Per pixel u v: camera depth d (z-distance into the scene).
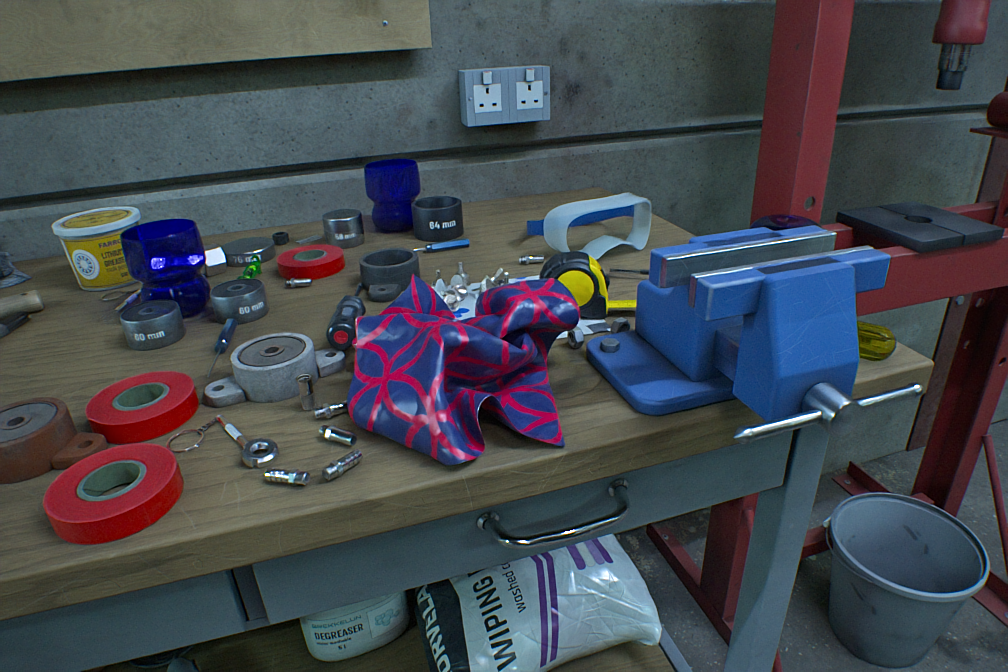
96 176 0.961
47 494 0.436
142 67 0.892
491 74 1.032
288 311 0.752
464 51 1.054
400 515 0.471
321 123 1.032
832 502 1.739
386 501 0.462
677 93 1.202
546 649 1.001
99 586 0.418
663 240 0.930
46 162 0.932
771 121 0.970
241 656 1.099
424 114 1.077
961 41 0.958
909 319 1.671
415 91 1.057
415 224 0.966
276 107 1.002
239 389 0.572
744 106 1.257
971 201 1.565
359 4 0.946
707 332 0.531
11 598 0.402
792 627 1.390
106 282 0.831
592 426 0.523
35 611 0.411
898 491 1.764
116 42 0.870
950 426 1.481
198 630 0.527
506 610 1.016
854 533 1.403
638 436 0.513
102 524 0.414
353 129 1.052
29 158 0.923
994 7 1.345
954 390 1.430
